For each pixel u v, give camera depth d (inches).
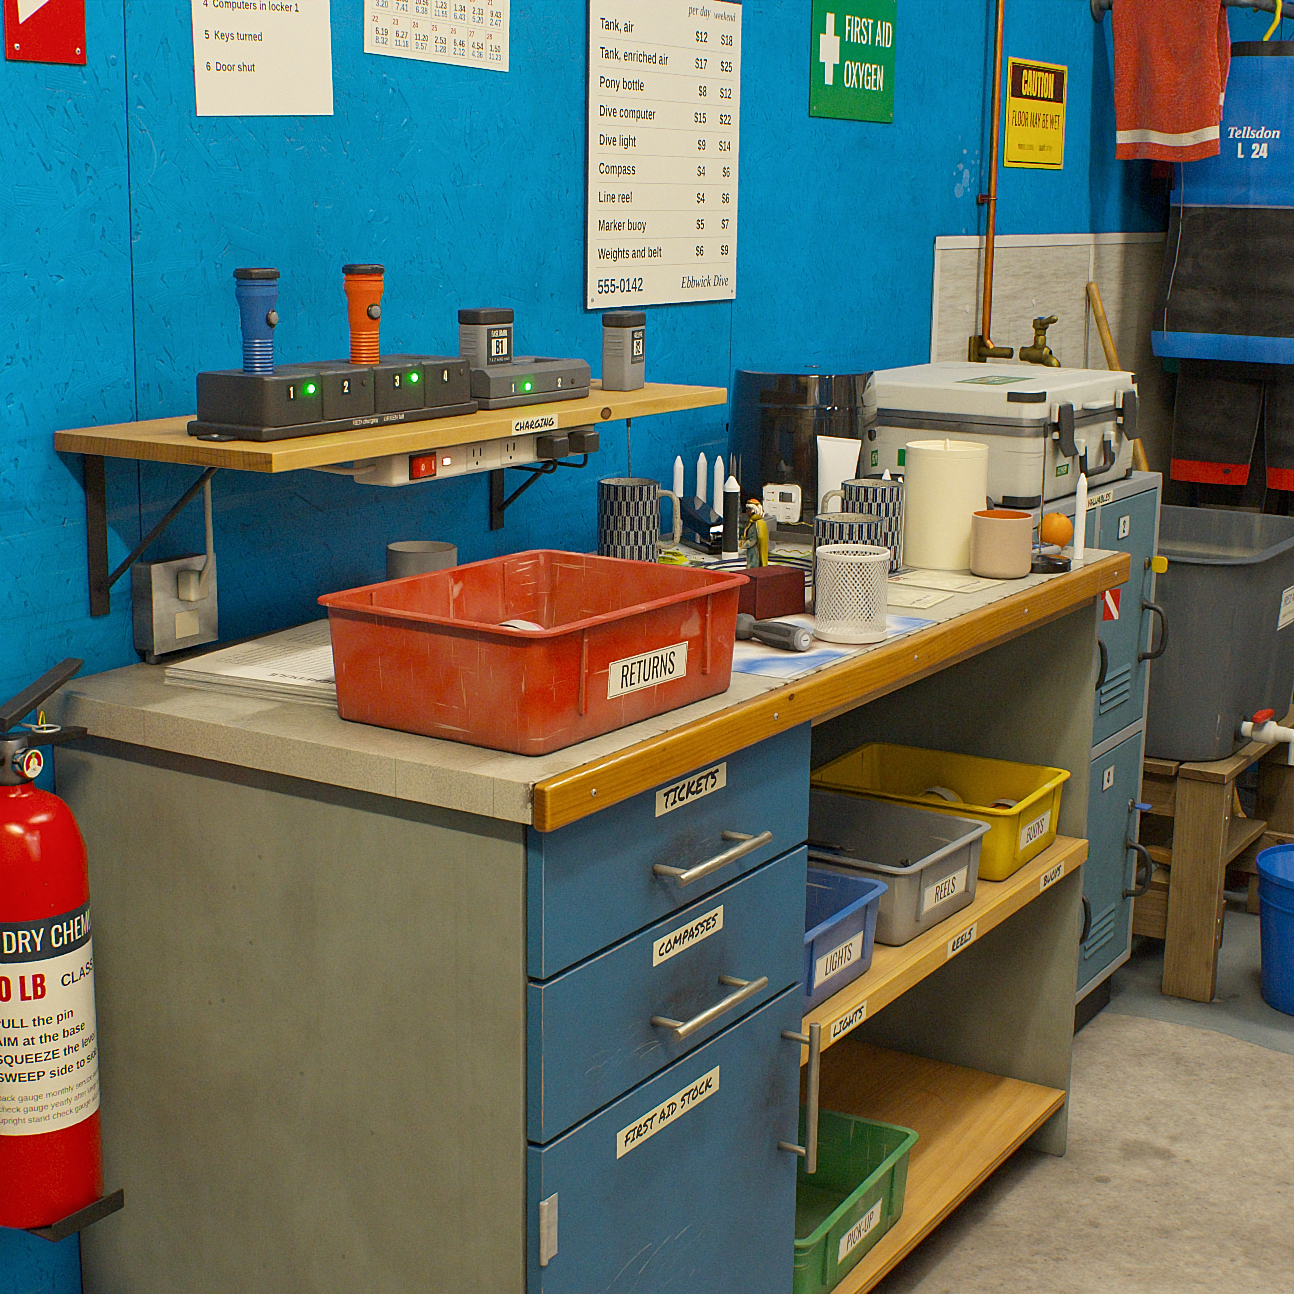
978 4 147.92
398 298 97.30
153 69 82.52
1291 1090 133.40
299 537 93.51
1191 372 180.75
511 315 91.69
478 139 100.93
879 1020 128.80
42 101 77.98
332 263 93.08
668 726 76.88
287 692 79.60
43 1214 77.53
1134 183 179.65
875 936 102.31
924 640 93.28
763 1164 87.82
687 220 117.66
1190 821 145.84
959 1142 115.98
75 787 82.06
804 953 91.77
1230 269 171.37
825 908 100.05
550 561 86.73
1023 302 161.25
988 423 121.68
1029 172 159.49
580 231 109.27
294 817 76.09
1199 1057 138.48
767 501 115.61
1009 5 152.54
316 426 79.82
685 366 119.94
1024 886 111.41
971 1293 108.18
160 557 86.30
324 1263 79.33
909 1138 106.09
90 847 82.20
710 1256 84.74
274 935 77.67
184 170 84.67
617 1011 75.99
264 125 88.28
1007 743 121.07
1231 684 144.99
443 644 73.34
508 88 102.44
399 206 96.52
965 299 151.85
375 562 98.30
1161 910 149.71
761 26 122.48
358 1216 77.93
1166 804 148.14
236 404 78.34
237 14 85.98
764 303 126.87
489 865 71.65
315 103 90.69
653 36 112.36
